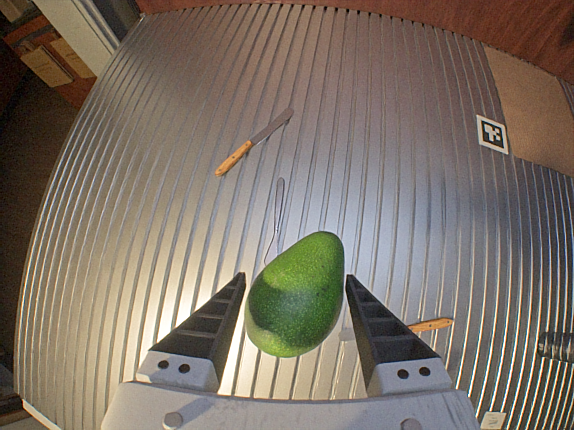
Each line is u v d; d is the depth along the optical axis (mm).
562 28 395
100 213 509
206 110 556
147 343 434
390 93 542
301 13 652
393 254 460
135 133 556
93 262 481
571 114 515
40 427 531
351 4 617
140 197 511
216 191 502
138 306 453
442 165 500
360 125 522
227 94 564
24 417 639
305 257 152
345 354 414
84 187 530
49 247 504
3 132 1611
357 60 587
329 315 140
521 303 406
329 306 141
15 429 440
